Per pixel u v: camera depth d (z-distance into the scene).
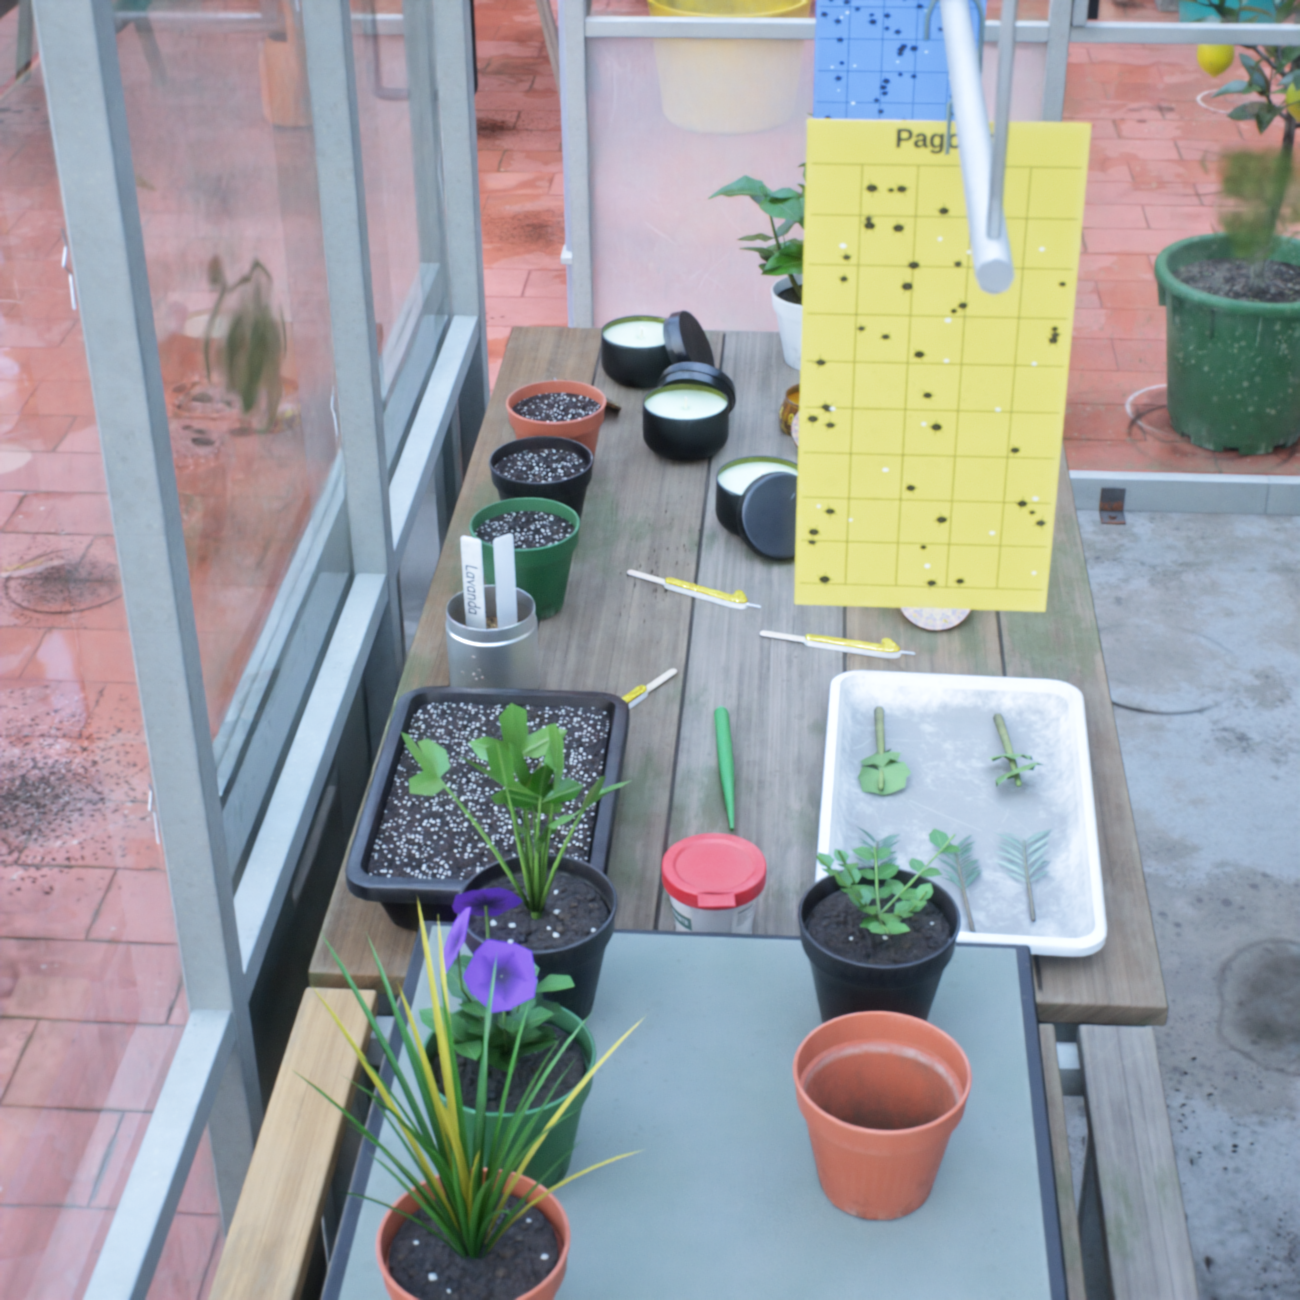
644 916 1.489
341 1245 1.129
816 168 0.798
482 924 1.238
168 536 1.234
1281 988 2.633
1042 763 1.634
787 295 2.221
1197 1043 2.552
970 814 1.581
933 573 0.881
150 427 1.198
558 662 1.764
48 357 4.226
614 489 2.016
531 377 2.223
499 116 5.418
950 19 0.744
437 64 2.222
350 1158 1.503
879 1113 1.177
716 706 1.708
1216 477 3.622
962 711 1.689
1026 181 0.795
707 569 1.889
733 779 1.615
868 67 1.332
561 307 4.403
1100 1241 1.491
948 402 0.842
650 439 2.051
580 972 1.227
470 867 1.454
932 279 0.817
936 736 1.666
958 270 0.814
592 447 2.001
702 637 1.794
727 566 1.893
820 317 0.828
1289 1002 2.611
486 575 1.805
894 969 1.188
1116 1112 1.325
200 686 1.309
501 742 1.212
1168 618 3.360
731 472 1.947
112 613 3.408
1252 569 3.485
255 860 1.547
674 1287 1.100
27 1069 2.537
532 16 6.154
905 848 1.548
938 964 1.203
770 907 1.496
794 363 2.227
